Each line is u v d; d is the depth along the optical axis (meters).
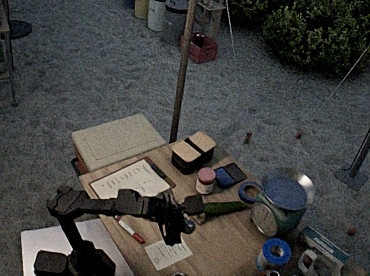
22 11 4.270
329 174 2.506
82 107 2.742
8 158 1.990
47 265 0.880
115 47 3.900
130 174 1.310
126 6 5.148
